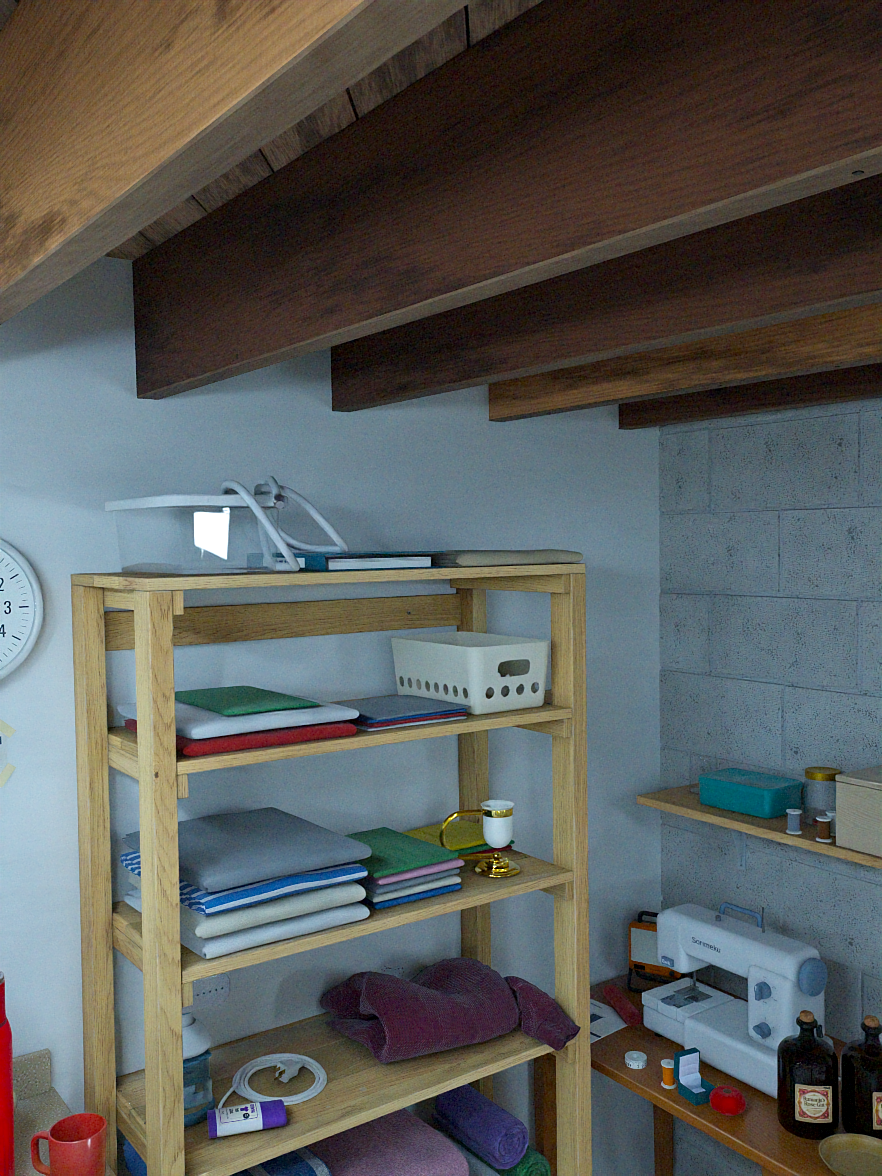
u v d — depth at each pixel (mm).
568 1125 2151
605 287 1541
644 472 2717
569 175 1007
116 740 1853
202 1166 1695
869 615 2281
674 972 2576
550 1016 2098
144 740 1629
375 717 1870
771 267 1310
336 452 2204
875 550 2261
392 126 1244
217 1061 2029
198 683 2048
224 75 668
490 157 1101
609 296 1535
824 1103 1964
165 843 1621
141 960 1788
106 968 1899
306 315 1430
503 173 1085
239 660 2095
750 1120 2045
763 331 1810
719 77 862
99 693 1874
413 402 2309
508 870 2077
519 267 1070
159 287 1847
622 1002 2467
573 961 2117
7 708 1851
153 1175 1664
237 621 2067
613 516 2660
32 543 1866
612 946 2705
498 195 1093
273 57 615
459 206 1146
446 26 1080
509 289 1141
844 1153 1928
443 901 1938
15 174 1061
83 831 1896
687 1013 2303
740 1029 2227
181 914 1738
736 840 2564
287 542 1892
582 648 2096
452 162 1153
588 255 1009
